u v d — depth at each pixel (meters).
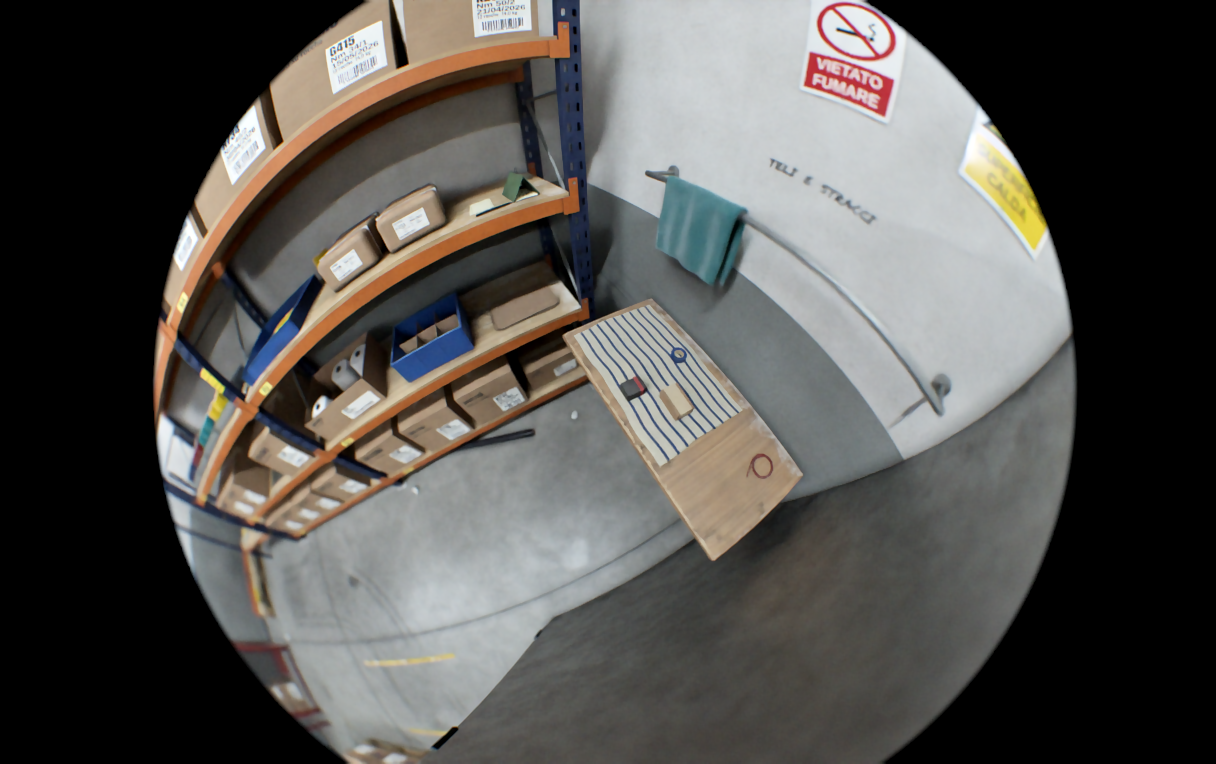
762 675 0.181
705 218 0.538
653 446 0.820
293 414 0.708
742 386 0.900
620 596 1.051
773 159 0.367
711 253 0.582
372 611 0.919
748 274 0.643
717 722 0.126
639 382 0.888
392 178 0.635
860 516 0.377
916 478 0.276
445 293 1.319
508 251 1.363
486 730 0.168
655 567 1.278
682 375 0.956
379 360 1.047
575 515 1.505
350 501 1.222
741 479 0.758
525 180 0.695
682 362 0.983
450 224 0.680
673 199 0.587
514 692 0.358
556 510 1.517
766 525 0.817
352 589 0.964
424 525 1.386
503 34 0.180
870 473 0.480
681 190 0.543
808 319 0.535
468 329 1.154
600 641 0.604
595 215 1.217
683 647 0.382
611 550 1.396
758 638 0.277
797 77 0.162
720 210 0.482
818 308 0.493
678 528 1.460
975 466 0.119
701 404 0.896
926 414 0.291
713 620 0.435
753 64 0.200
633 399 0.905
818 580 0.315
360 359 0.931
